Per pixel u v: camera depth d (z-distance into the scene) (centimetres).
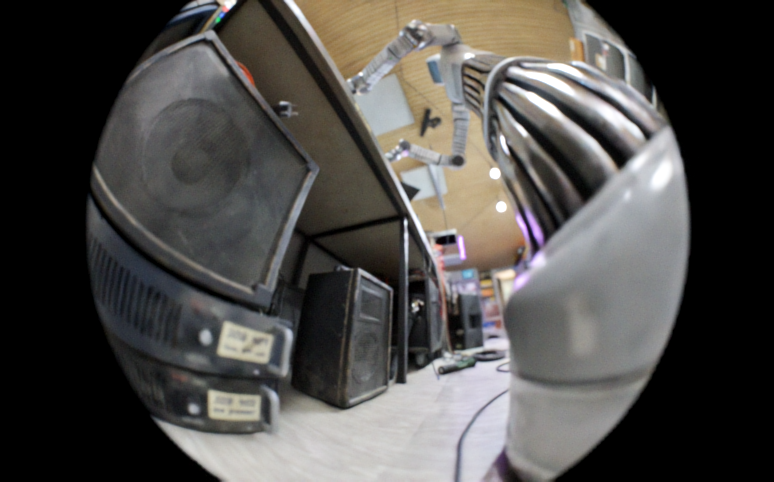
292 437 12.2
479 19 81.3
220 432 5.5
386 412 26.6
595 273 5.6
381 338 49.1
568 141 11.2
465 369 65.9
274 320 20.5
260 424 10.9
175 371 5.8
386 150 226.1
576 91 9.0
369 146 60.0
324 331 37.9
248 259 23.6
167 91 7.2
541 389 6.6
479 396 30.8
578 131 9.8
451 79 59.3
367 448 13.1
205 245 15.8
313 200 85.2
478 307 177.5
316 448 11.2
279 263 26.3
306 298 46.0
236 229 22.4
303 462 7.4
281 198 29.5
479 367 65.5
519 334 12.0
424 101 167.7
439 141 209.7
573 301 6.7
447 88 68.0
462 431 16.3
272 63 32.7
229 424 7.5
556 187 13.5
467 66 42.7
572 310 6.6
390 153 83.7
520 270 373.3
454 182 266.2
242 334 15.4
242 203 23.4
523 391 8.8
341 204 87.4
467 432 15.3
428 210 327.7
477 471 5.7
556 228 14.8
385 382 42.0
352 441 14.6
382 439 15.9
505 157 23.1
